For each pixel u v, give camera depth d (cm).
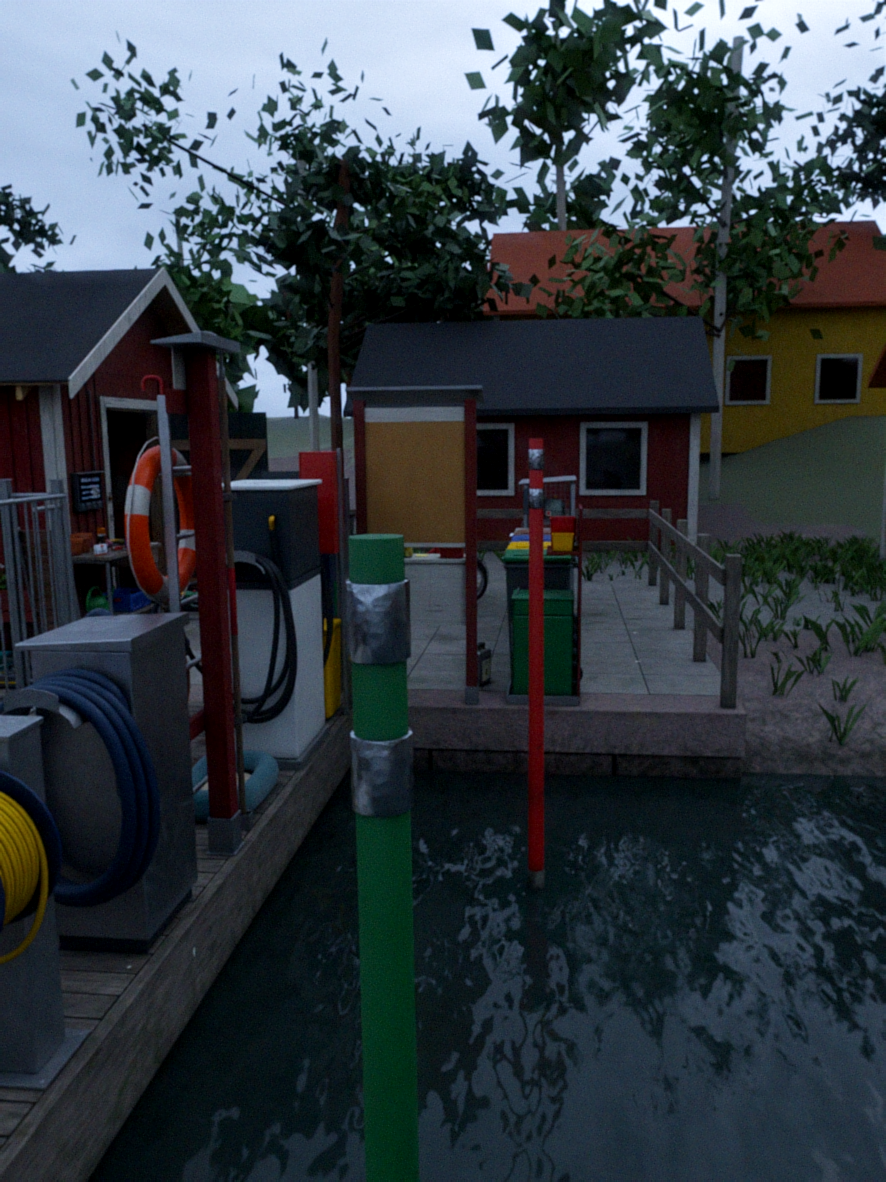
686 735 612.1
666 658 756.0
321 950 414.3
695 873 483.6
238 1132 306.0
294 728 508.1
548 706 625.5
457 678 699.9
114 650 307.7
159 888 333.8
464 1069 335.4
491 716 625.1
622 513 1108.8
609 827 541.4
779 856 502.1
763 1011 367.4
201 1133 305.7
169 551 375.9
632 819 552.3
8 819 239.7
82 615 800.8
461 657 767.0
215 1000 378.1
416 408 605.7
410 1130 116.7
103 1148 284.3
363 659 106.3
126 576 1037.8
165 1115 314.0
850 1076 329.8
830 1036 351.8
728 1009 368.9
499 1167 290.3
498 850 512.7
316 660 548.4
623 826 542.6
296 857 506.5
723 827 539.8
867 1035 352.2
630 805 573.3
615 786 604.5
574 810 566.4
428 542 619.1
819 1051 343.3
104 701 296.3
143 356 912.3
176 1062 340.7
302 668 518.4
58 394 754.1
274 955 410.6
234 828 406.4
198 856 405.3
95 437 820.2
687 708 617.8
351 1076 332.3
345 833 536.7
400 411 607.2
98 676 305.6
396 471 613.8
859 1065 335.5
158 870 332.8
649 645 803.7
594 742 619.9
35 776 262.8
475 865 495.0
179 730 350.2
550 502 962.6
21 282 876.5
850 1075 330.3
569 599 617.6
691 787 601.5
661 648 792.0
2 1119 249.1
